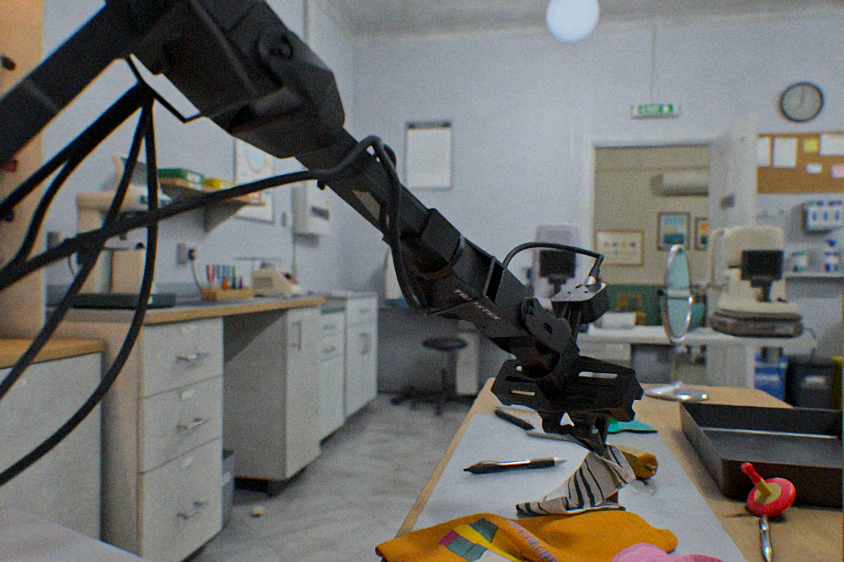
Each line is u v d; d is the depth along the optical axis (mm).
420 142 5303
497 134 5181
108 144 2427
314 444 3086
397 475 3097
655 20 4905
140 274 1934
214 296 2614
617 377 567
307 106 352
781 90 4755
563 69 5071
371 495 2813
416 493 2844
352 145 408
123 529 1793
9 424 1476
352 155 401
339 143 401
